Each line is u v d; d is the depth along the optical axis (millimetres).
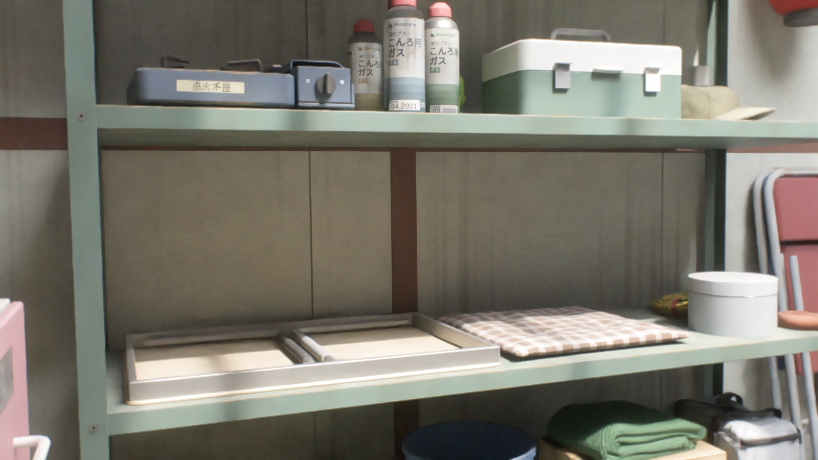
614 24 1869
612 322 1544
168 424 1085
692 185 1981
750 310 1510
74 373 1473
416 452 1552
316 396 1161
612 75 1399
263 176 1583
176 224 1526
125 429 1065
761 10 2032
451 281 1749
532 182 1811
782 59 2067
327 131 1146
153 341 1431
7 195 1415
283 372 1169
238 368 1283
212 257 1554
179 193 1525
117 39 1468
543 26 1799
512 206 1795
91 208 1031
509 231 1796
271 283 1601
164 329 1528
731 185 2028
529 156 1804
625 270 1920
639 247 1932
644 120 1349
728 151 2015
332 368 1196
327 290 1645
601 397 1915
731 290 1514
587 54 1381
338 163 1639
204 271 1550
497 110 1444
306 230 1621
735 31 2004
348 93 1228
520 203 1803
